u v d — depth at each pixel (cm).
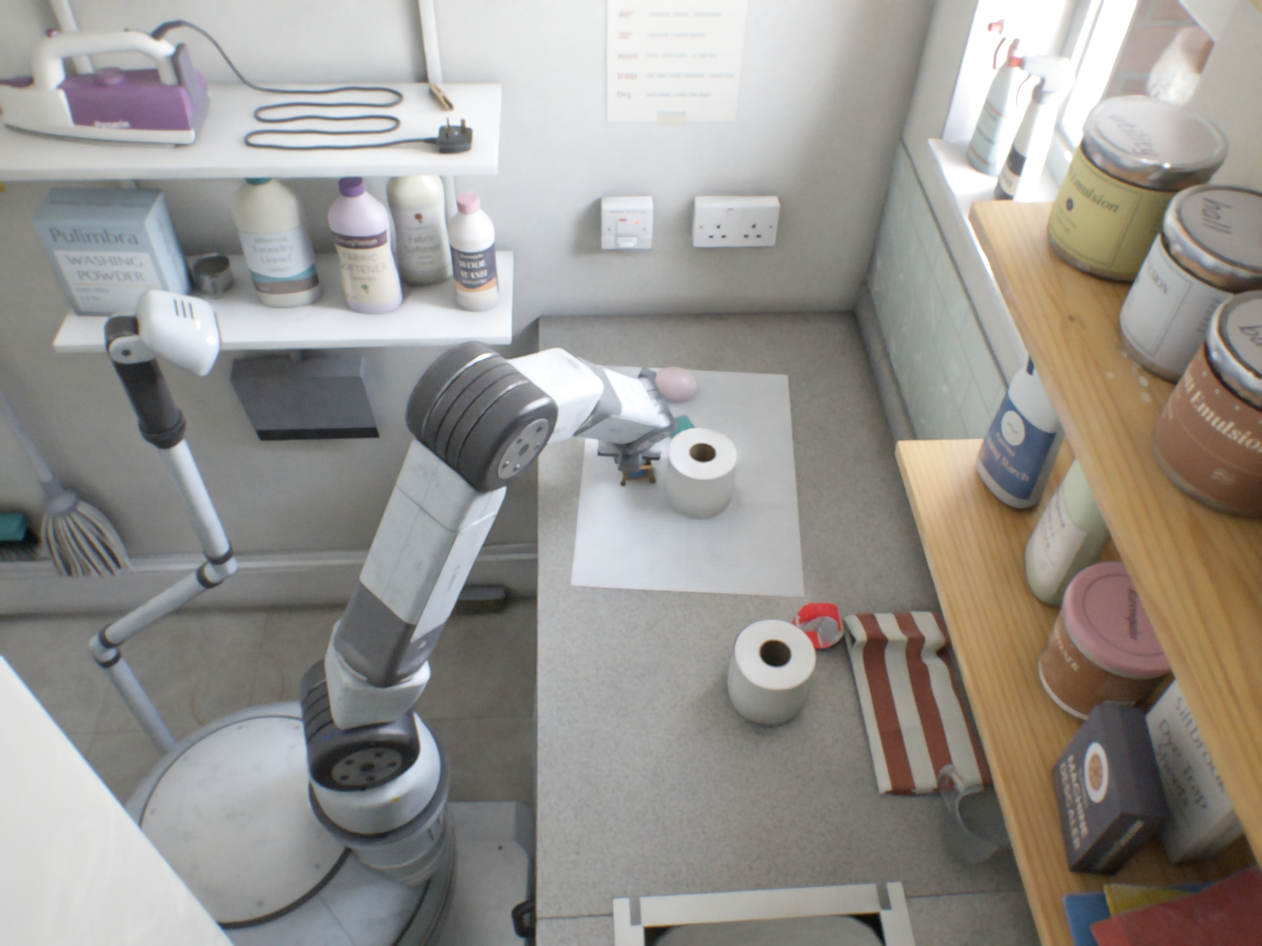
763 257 192.0
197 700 240.0
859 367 191.8
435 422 98.1
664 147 173.7
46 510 218.2
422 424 99.2
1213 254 66.9
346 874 145.7
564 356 113.5
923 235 164.0
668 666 148.4
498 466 98.8
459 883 193.9
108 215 156.8
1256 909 76.0
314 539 243.7
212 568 143.6
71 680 242.1
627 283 194.3
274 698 241.1
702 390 186.1
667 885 127.7
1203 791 76.3
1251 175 85.6
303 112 154.0
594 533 163.7
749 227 182.8
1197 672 58.2
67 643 248.6
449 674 247.1
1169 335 71.9
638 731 141.4
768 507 168.6
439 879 159.4
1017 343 127.3
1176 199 71.0
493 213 180.9
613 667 147.9
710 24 158.4
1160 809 72.6
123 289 165.4
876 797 136.3
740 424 180.8
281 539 242.8
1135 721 77.1
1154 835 82.7
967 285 148.2
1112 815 73.6
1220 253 67.2
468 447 97.0
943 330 156.4
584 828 132.2
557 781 136.2
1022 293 80.4
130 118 143.5
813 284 197.5
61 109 143.1
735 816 133.9
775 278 195.8
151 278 163.8
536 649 252.6
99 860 42.8
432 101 157.4
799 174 179.3
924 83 163.6
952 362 153.0
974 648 93.8
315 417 208.6
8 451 215.4
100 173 143.2
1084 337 77.2
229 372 203.7
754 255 191.5
